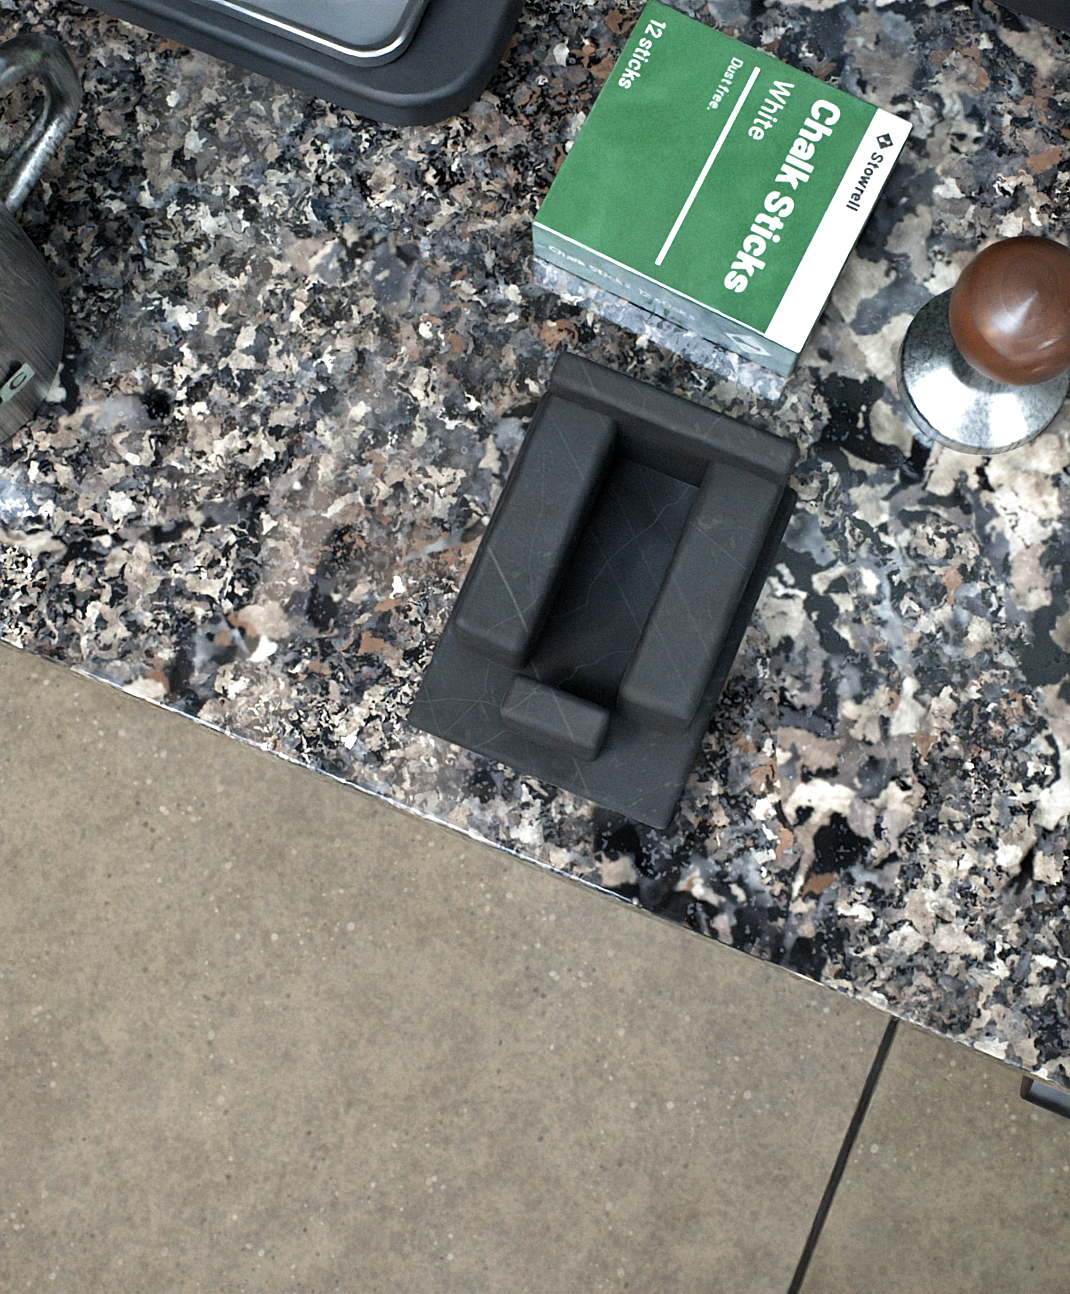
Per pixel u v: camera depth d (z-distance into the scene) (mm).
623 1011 1564
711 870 686
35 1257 1538
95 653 699
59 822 1589
